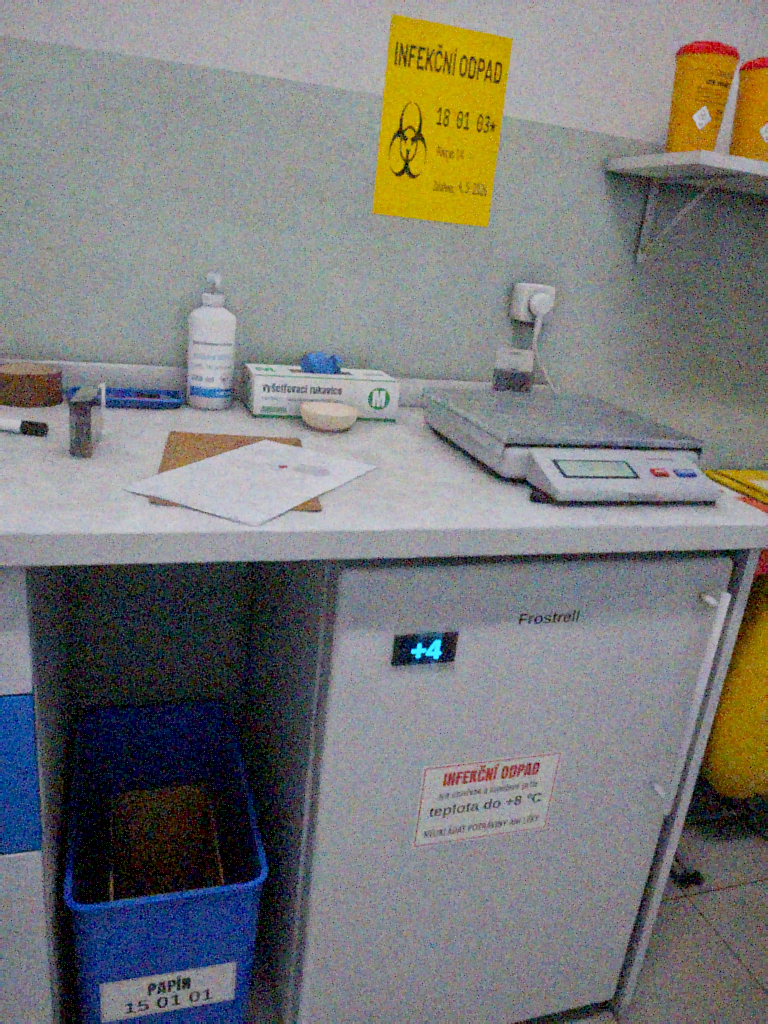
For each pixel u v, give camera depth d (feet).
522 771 3.427
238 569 4.769
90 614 4.586
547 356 4.906
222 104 3.898
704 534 3.138
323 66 3.975
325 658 3.057
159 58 3.748
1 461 2.942
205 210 4.041
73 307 4.009
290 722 3.694
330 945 3.444
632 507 3.225
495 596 3.071
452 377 4.764
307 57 3.939
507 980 3.890
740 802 6.068
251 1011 4.102
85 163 3.806
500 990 3.901
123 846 4.144
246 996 3.717
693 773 3.756
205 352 3.965
